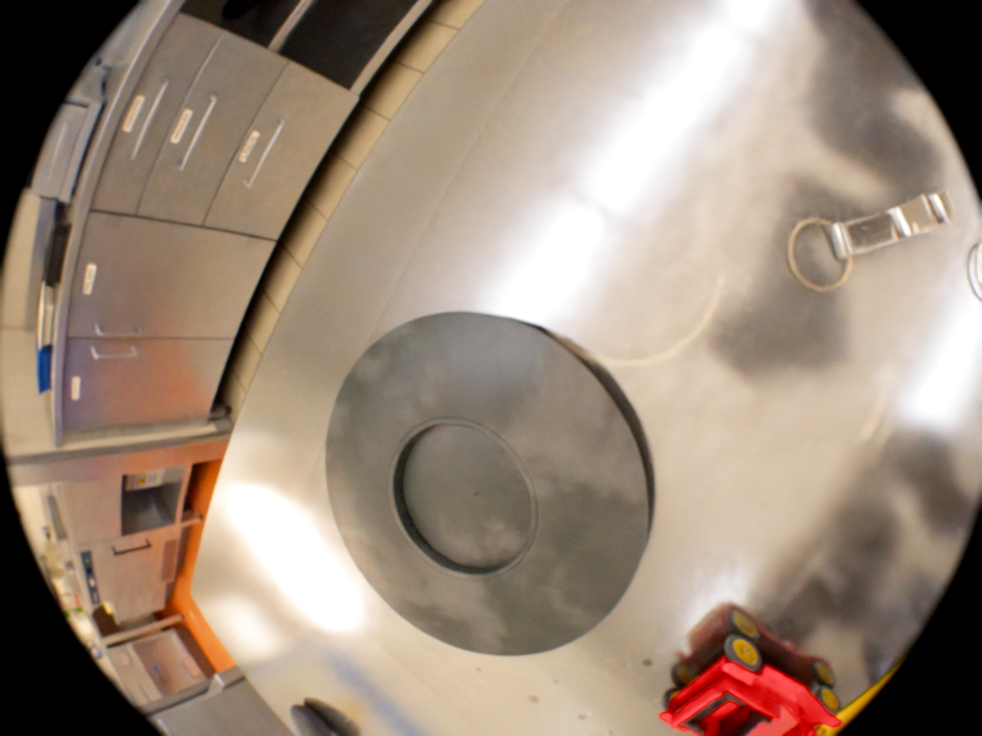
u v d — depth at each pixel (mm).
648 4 146
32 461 814
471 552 183
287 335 237
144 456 1296
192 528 2067
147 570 1784
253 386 254
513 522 174
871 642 106
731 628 138
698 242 146
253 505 261
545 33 168
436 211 192
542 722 173
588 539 152
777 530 133
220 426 1689
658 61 147
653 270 153
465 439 183
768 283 135
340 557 224
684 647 146
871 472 116
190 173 941
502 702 182
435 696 200
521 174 175
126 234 878
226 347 1470
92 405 1051
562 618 156
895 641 100
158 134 780
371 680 222
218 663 2203
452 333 174
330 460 206
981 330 91
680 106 145
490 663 185
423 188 195
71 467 985
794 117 125
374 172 208
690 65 141
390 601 193
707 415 146
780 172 130
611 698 158
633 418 157
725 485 142
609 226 160
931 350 104
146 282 1027
